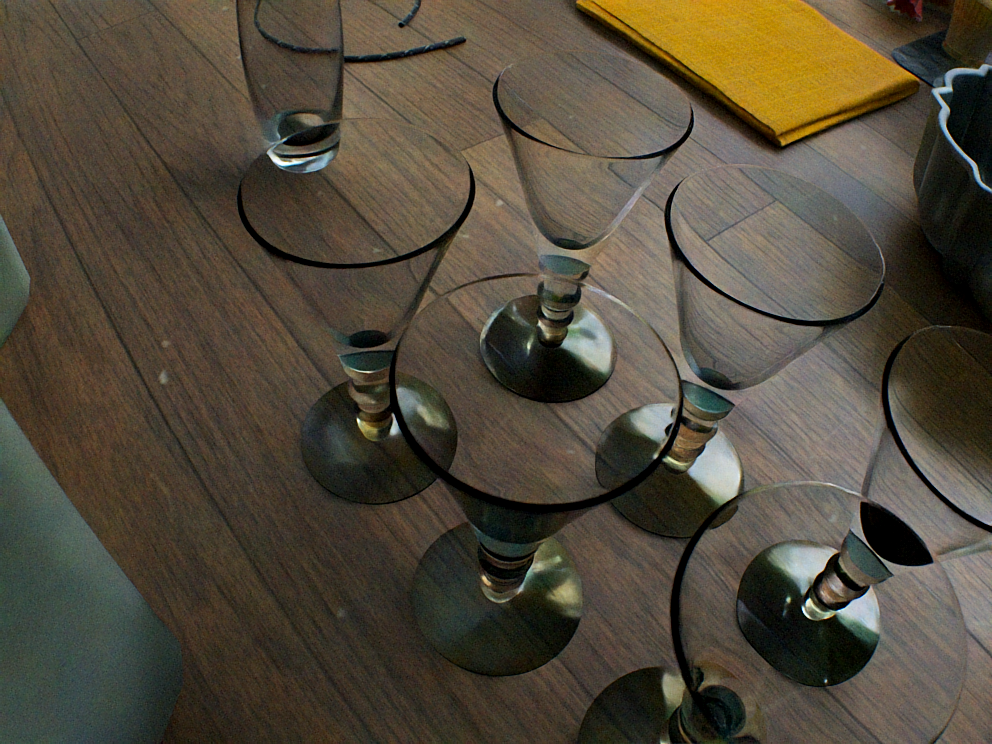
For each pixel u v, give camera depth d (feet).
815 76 2.040
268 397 1.307
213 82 1.884
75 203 1.578
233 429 1.263
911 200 1.802
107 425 1.246
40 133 1.734
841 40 2.213
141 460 1.212
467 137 1.785
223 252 1.508
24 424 1.230
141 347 1.351
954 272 1.523
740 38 2.142
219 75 1.905
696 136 1.865
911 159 1.919
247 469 1.220
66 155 1.681
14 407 1.249
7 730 0.552
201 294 1.437
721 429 1.335
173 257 1.492
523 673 1.058
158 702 0.842
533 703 1.033
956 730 1.019
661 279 1.546
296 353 1.368
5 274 1.185
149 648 0.800
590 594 1.137
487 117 1.841
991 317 1.472
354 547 1.155
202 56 1.964
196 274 1.468
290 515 1.178
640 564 1.172
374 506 1.200
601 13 2.163
